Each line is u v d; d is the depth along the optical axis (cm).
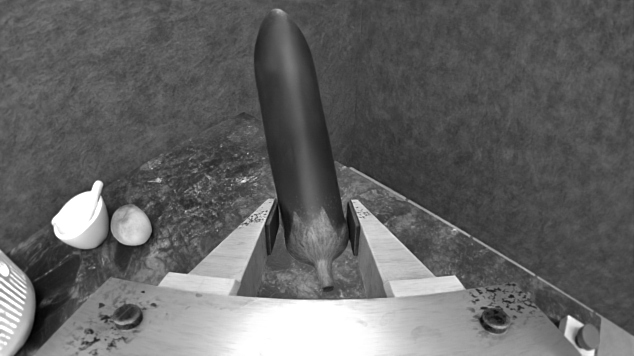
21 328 24.3
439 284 6.7
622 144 60.1
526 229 107.2
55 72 42.4
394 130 139.5
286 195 13.3
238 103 91.1
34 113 41.9
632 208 63.4
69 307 33.5
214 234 48.3
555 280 103.5
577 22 55.6
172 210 52.5
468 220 131.9
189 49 67.7
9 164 40.3
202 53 71.5
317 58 109.3
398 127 136.6
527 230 107.0
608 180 68.8
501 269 40.9
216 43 73.1
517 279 39.0
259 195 56.0
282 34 18.9
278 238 47.9
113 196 55.3
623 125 57.5
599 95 60.7
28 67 36.6
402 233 48.4
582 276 90.3
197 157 66.2
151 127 70.1
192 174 61.2
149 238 46.8
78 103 50.2
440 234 47.8
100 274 39.6
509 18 72.4
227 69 80.9
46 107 43.9
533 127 85.9
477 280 39.9
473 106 101.5
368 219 12.0
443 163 127.4
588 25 53.2
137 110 64.4
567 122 74.3
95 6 42.5
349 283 41.1
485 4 75.8
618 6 42.9
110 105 57.5
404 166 147.1
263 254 11.1
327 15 100.4
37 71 38.7
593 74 59.4
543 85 75.5
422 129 126.6
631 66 47.9
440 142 122.8
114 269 40.8
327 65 116.1
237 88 87.6
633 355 65.3
